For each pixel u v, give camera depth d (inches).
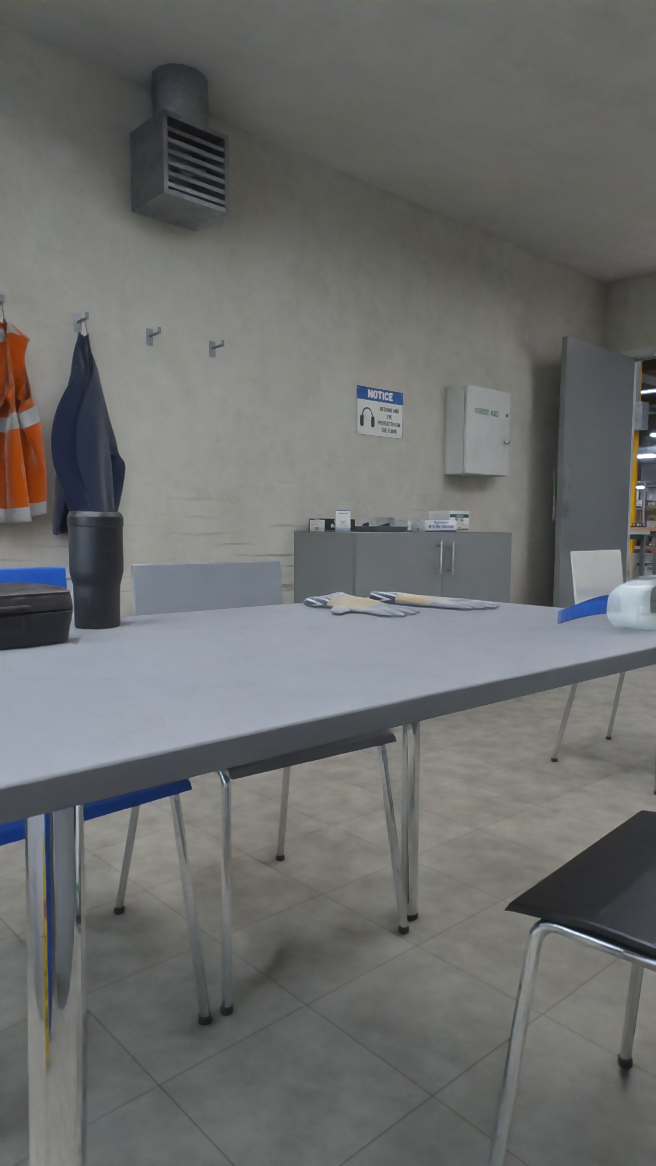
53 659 35.56
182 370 133.24
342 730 25.82
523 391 199.96
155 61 118.92
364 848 84.68
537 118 134.34
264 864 80.55
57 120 116.72
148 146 120.33
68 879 21.80
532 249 196.29
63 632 40.40
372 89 125.67
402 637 43.31
